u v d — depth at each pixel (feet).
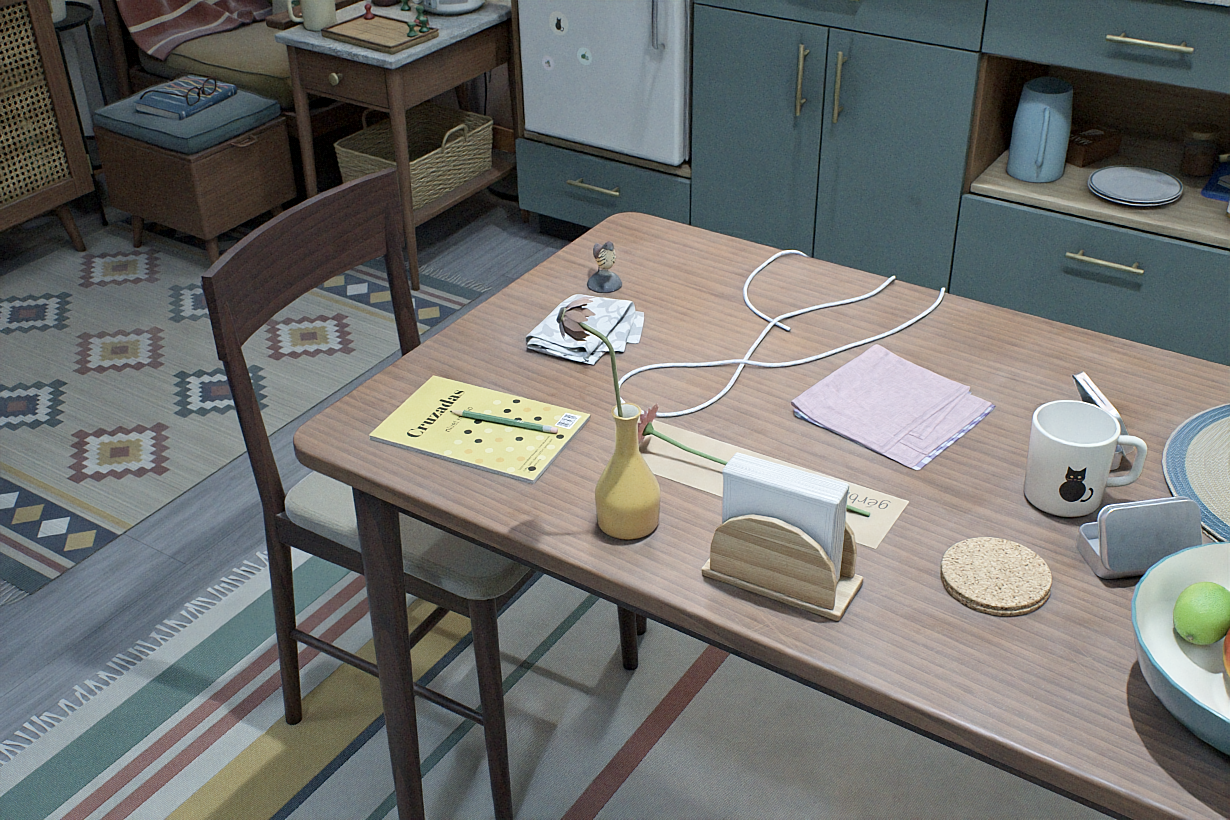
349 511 6.179
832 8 9.199
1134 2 8.126
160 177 10.996
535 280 5.995
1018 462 4.801
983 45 8.746
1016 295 9.437
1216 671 3.903
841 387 5.145
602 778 6.823
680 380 5.292
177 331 10.607
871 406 5.058
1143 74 8.288
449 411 5.110
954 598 4.221
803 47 9.336
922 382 5.182
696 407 5.106
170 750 7.044
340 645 7.657
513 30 10.864
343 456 4.918
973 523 4.524
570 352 5.428
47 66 10.776
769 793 6.723
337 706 7.270
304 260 6.373
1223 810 3.535
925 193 9.457
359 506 5.188
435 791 6.778
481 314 5.755
